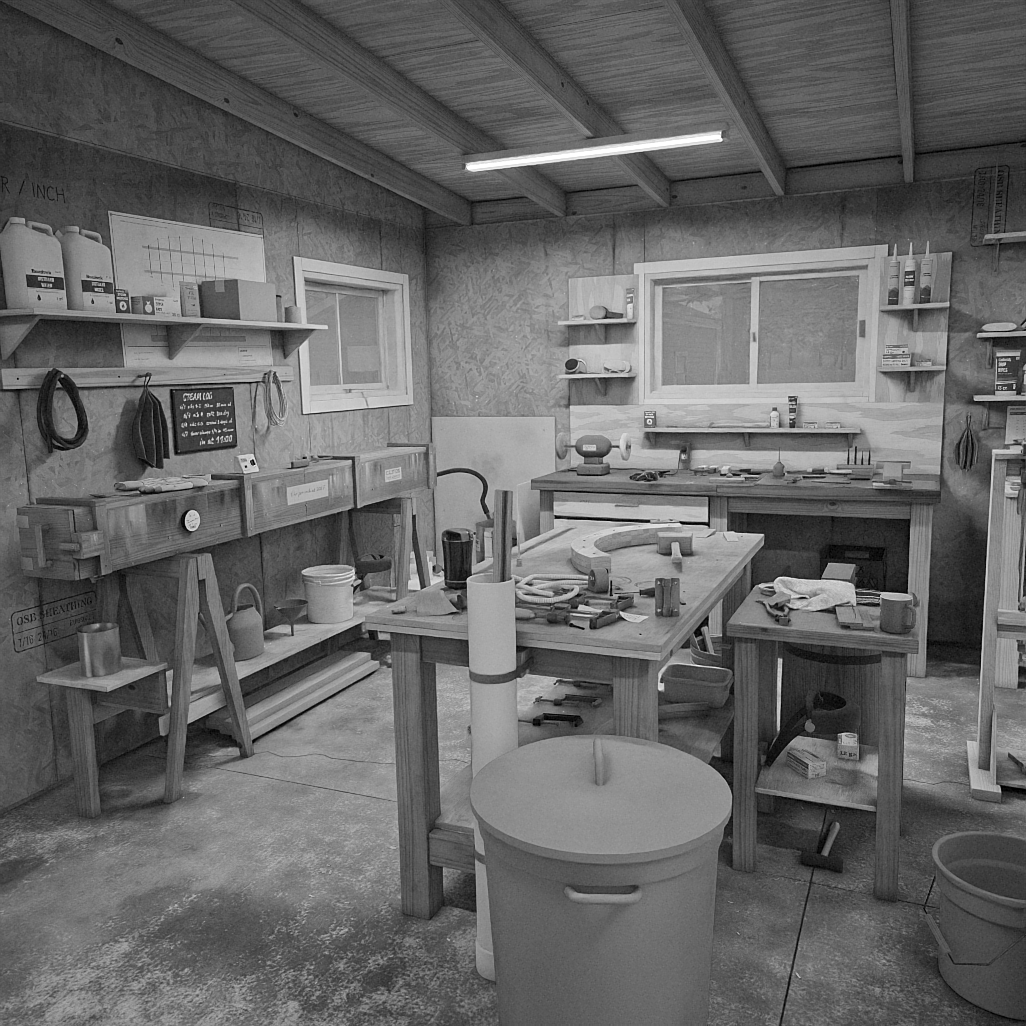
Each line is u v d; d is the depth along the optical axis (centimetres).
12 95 321.7
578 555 295.3
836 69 364.4
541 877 167.7
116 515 317.2
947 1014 219.3
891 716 256.1
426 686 251.5
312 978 236.2
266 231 443.7
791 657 323.5
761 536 346.1
